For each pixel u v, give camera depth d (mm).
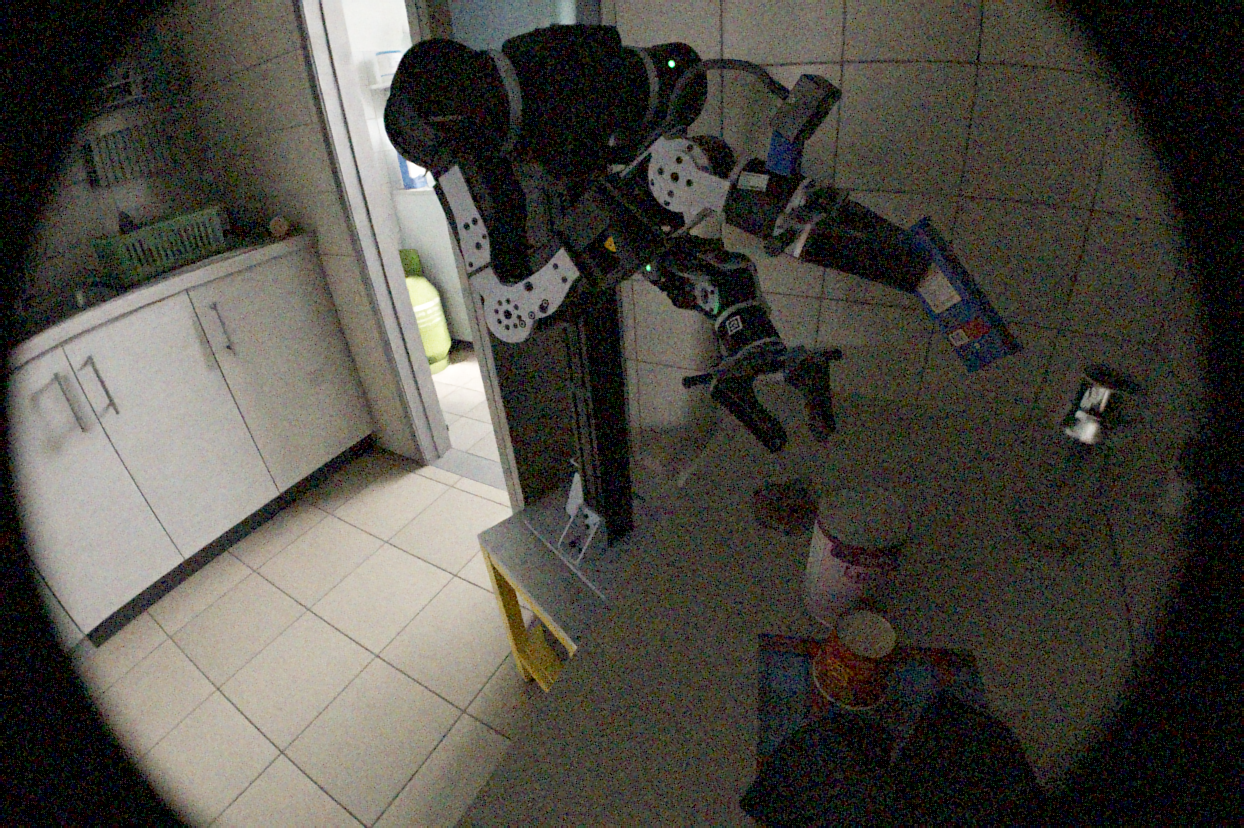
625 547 897
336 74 1336
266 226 1759
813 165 870
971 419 703
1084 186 684
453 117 469
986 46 665
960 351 360
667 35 875
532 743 386
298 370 1691
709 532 566
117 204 1524
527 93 512
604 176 451
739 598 489
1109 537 492
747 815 329
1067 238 729
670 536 565
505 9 806
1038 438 651
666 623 472
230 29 1383
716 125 914
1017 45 643
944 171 776
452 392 2462
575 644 753
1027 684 378
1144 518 504
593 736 388
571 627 779
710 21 832
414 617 1372
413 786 991
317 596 1445
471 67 479
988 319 336
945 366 918
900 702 381
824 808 316
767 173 384
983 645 415
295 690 1186
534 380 1096
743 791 343
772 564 521
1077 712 346
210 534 1509
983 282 823
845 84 785
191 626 1354
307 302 1673
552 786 357
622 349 1245
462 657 1257
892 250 343
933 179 790
